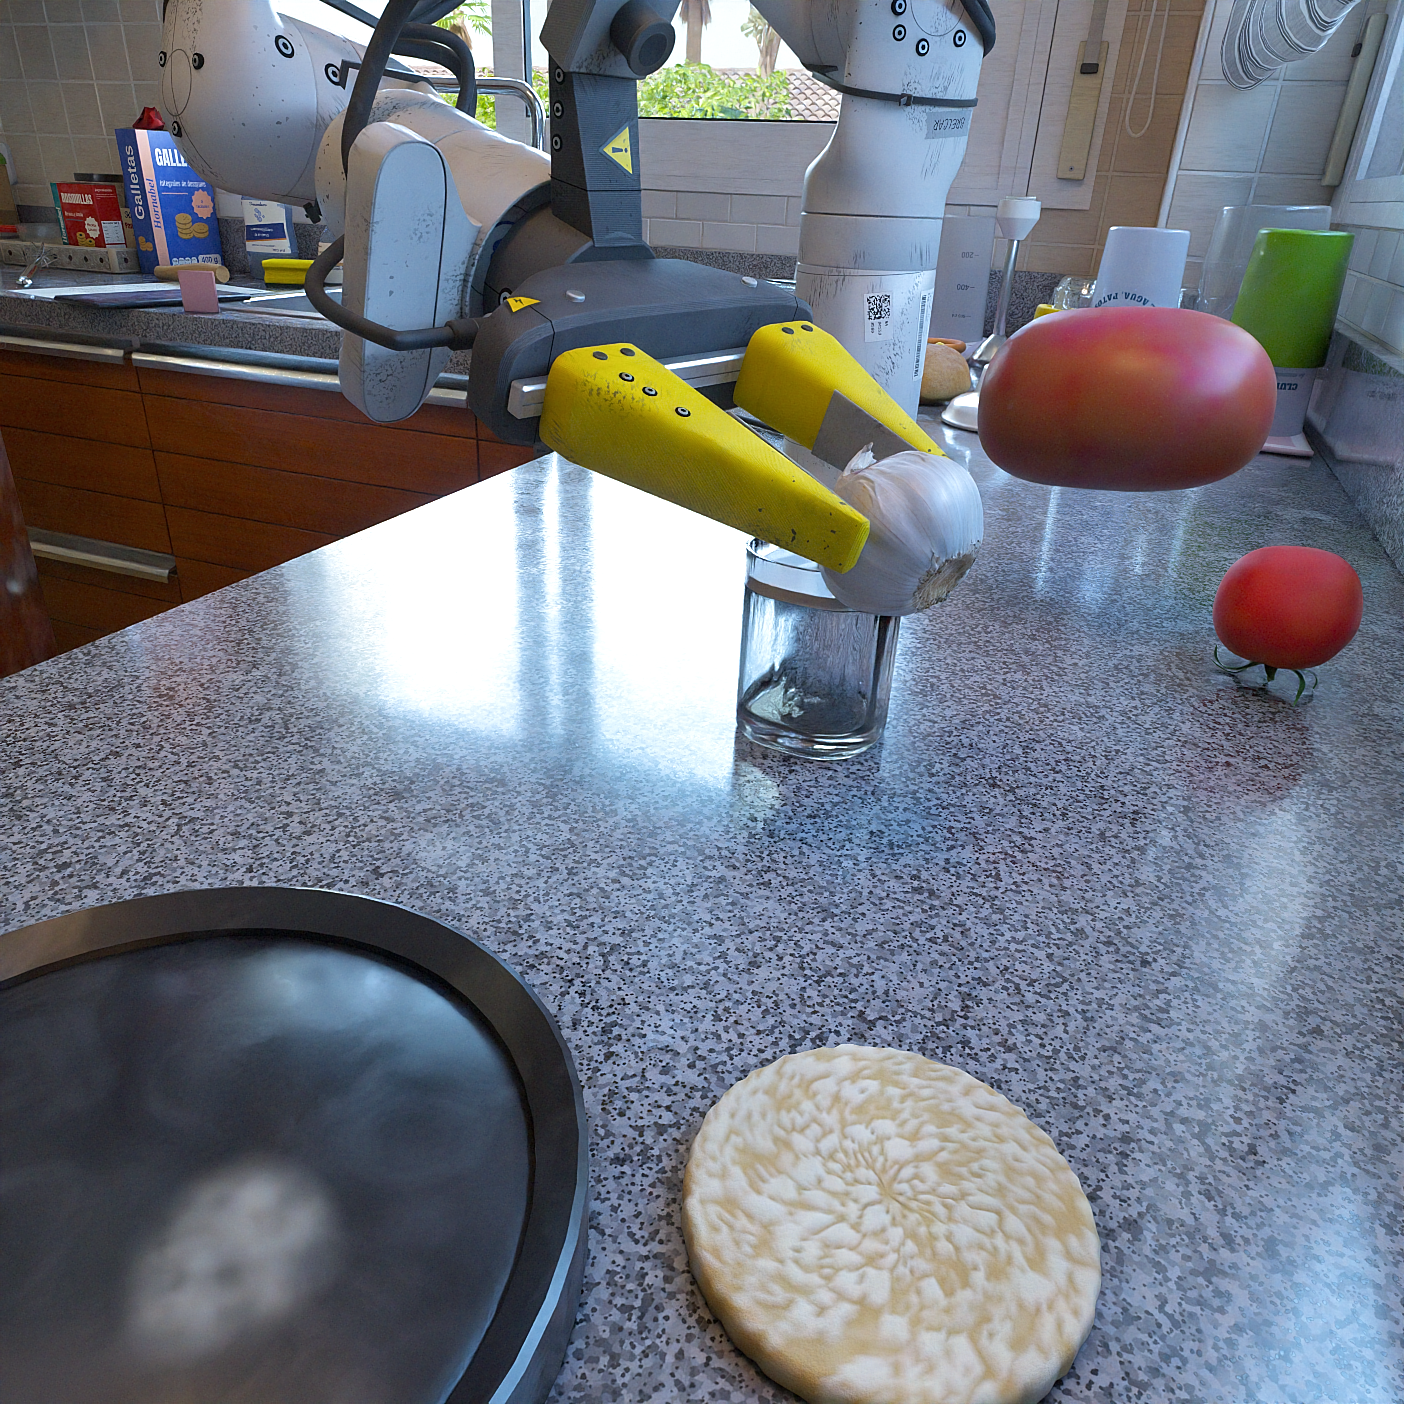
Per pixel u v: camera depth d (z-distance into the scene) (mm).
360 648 486
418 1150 219
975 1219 216
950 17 593
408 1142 221
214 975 264
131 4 2019
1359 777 413
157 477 1704
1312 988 300
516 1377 172
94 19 2063
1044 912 327
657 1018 279
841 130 614
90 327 1598
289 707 430
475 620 522
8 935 264
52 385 1706
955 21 595
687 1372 196
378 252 316
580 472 794
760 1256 207
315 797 369
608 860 342
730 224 1771
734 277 363
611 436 293
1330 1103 261
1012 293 1635
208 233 2102
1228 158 1310
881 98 600
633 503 723
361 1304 189
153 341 1610
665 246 1829
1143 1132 251
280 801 366
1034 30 1499
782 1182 222
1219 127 1301
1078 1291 203
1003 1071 267
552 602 548
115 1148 216
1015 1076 265
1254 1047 278
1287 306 947
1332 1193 237
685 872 338
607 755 405
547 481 766
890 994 291
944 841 360
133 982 260
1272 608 452
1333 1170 243
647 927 312
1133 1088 263
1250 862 356
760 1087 245
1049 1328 196
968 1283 204
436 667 471
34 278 1784
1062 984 297
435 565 593
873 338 666
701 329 341
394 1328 185
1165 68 1464
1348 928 326
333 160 378
